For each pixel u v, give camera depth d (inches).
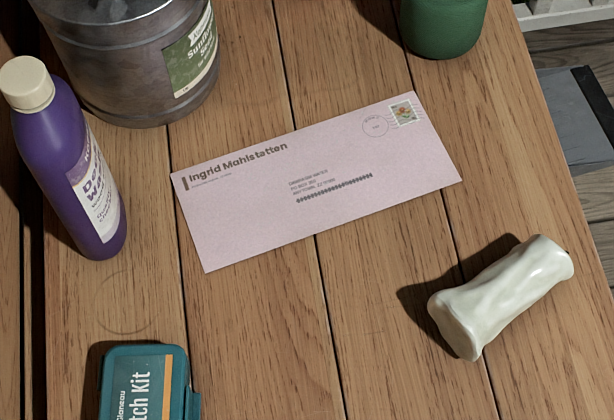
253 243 29.34
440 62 32.61
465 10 30.05
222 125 31.67
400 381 27.09
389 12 33.79
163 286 28.84
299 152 30.90
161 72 29.06
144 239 29.66
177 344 27.90
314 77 32.50
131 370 26.30
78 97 32.46
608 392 26.70
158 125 31.61
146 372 26.26
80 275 29.13
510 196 29.92
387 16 33.70
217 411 26.86
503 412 26.53
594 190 67.80
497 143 30.91
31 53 34.98
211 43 30.60
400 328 27.88
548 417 26.42
